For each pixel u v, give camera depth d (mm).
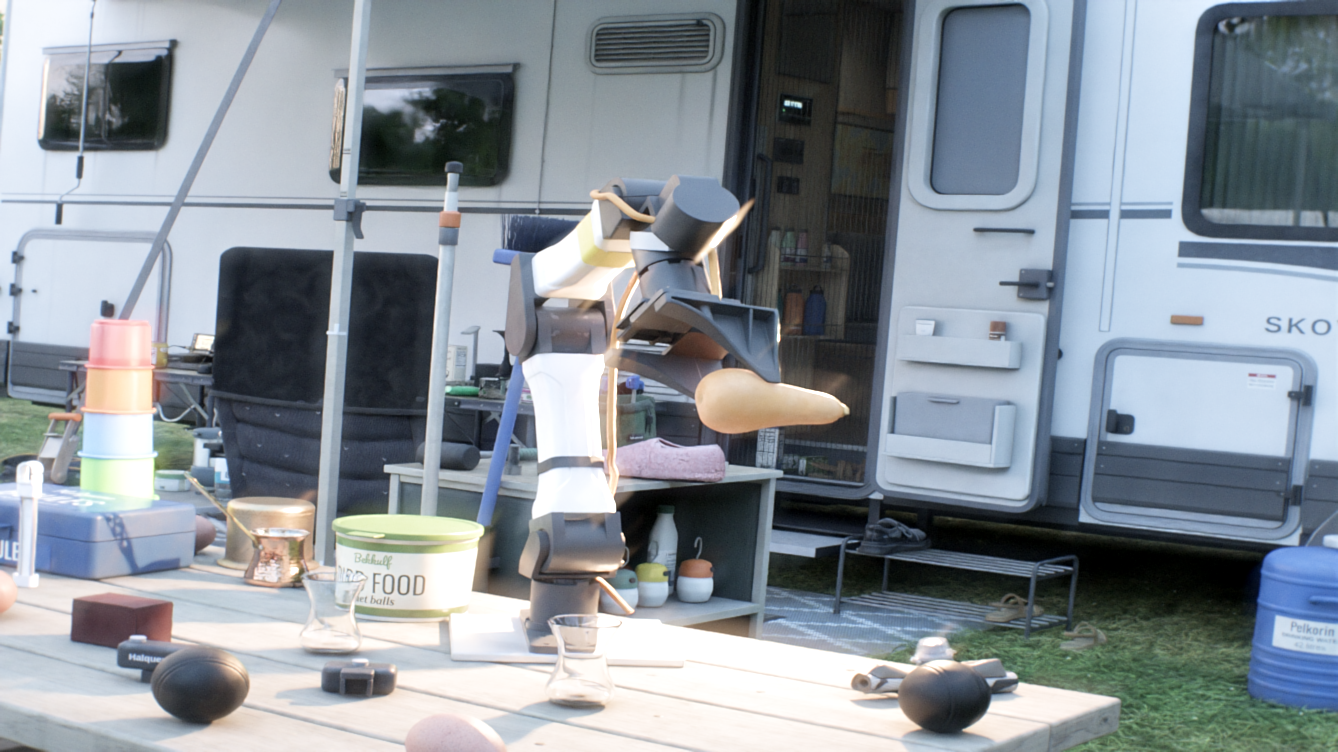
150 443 2408
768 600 5892
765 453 6198
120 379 2371
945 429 5533
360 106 3691
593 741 1519
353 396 3954
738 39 6167
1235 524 5260
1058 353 5559
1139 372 5418
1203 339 5320
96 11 7965
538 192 6630
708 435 6243
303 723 1529
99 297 7939
